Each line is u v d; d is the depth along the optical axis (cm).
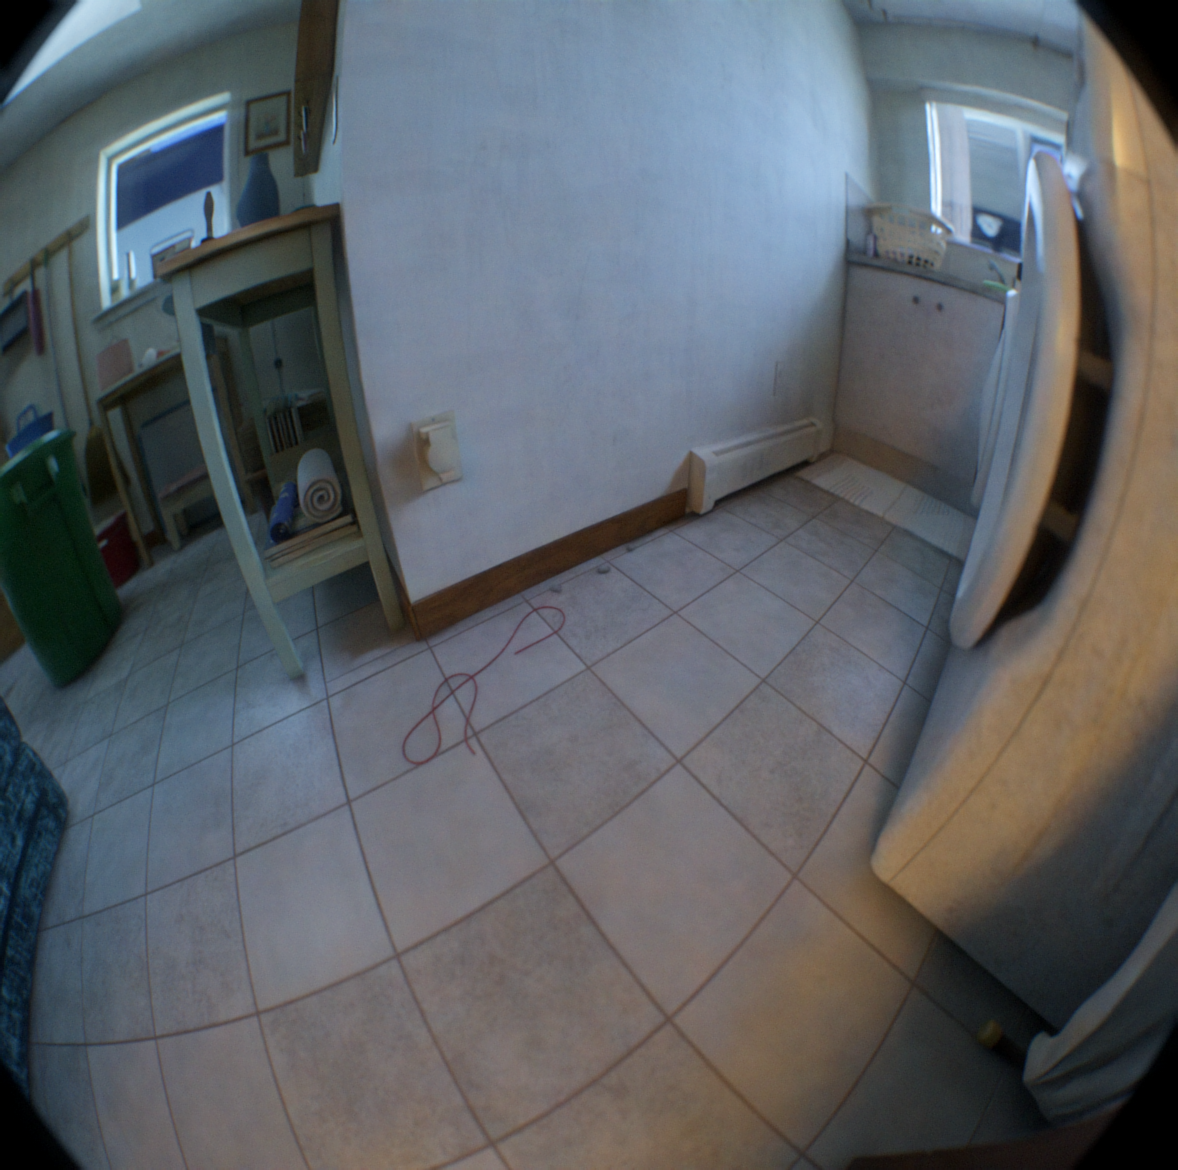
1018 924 20.0
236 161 95.8
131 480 124.7
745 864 48.5
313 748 64.4
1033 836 19.9
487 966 39.8
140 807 45.6
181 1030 19.8
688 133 72.2
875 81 93.0
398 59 35.6
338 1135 18.7
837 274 136.3
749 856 49.3
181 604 101.8
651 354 96.3
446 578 87.3
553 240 69.6
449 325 66.1
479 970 39.3
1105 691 13.3
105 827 38.5
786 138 88.7
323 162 64.1
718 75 66.3
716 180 83.3
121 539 112.8
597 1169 20.0
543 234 67.9
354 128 39.2
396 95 39.6
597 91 56.7
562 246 71.2
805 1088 23.4
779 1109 22.3
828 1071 24.1
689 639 85.2
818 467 162.7
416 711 72.5
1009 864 22.4
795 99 82.3
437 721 70.8
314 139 61.0
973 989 23.1
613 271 80.3
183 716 66.0
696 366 107.3
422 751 65.6
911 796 36.4
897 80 81.9
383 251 53.2
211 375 139.3
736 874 47.6
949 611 85.0
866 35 74.8
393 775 61.6
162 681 73.6
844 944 36.4
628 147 67.2
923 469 147.5
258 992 30.2
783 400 142.4
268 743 64.1
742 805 55.7
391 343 61.3
